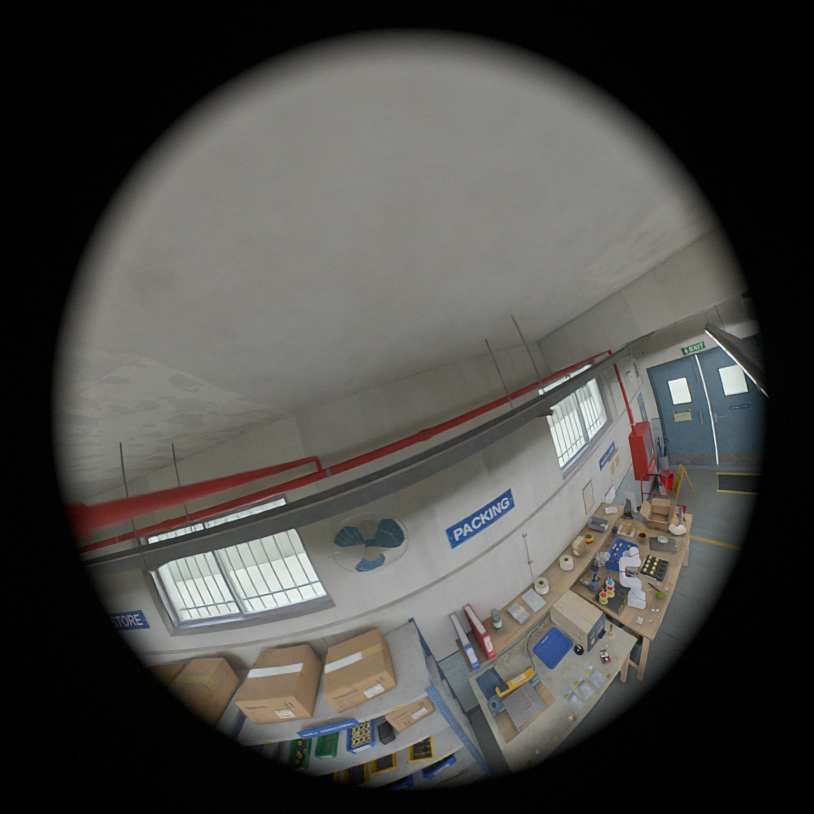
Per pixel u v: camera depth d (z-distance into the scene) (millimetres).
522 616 871
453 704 609
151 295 124
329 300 337
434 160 144
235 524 535
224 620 652
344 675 488
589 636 635
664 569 690
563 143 114
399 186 170
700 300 355
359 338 532
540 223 266
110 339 114
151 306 134
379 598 894
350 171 135
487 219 250
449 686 765
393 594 916
